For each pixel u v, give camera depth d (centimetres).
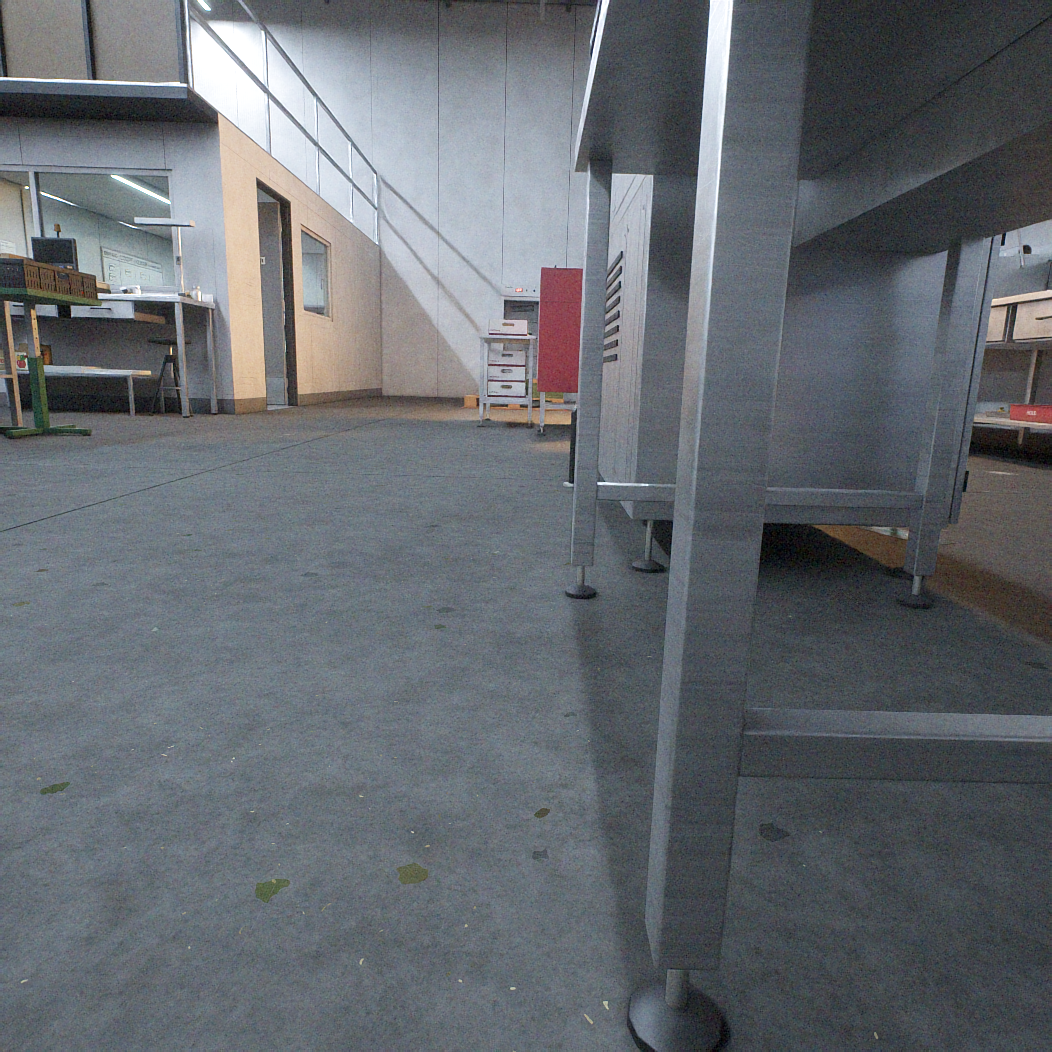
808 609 130.7
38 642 104.3
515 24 1096.8
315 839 62.5
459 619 119.6
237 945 50.8
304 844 61.8
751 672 101.5
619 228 183.7
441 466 314.7
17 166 575.5
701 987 48.5
